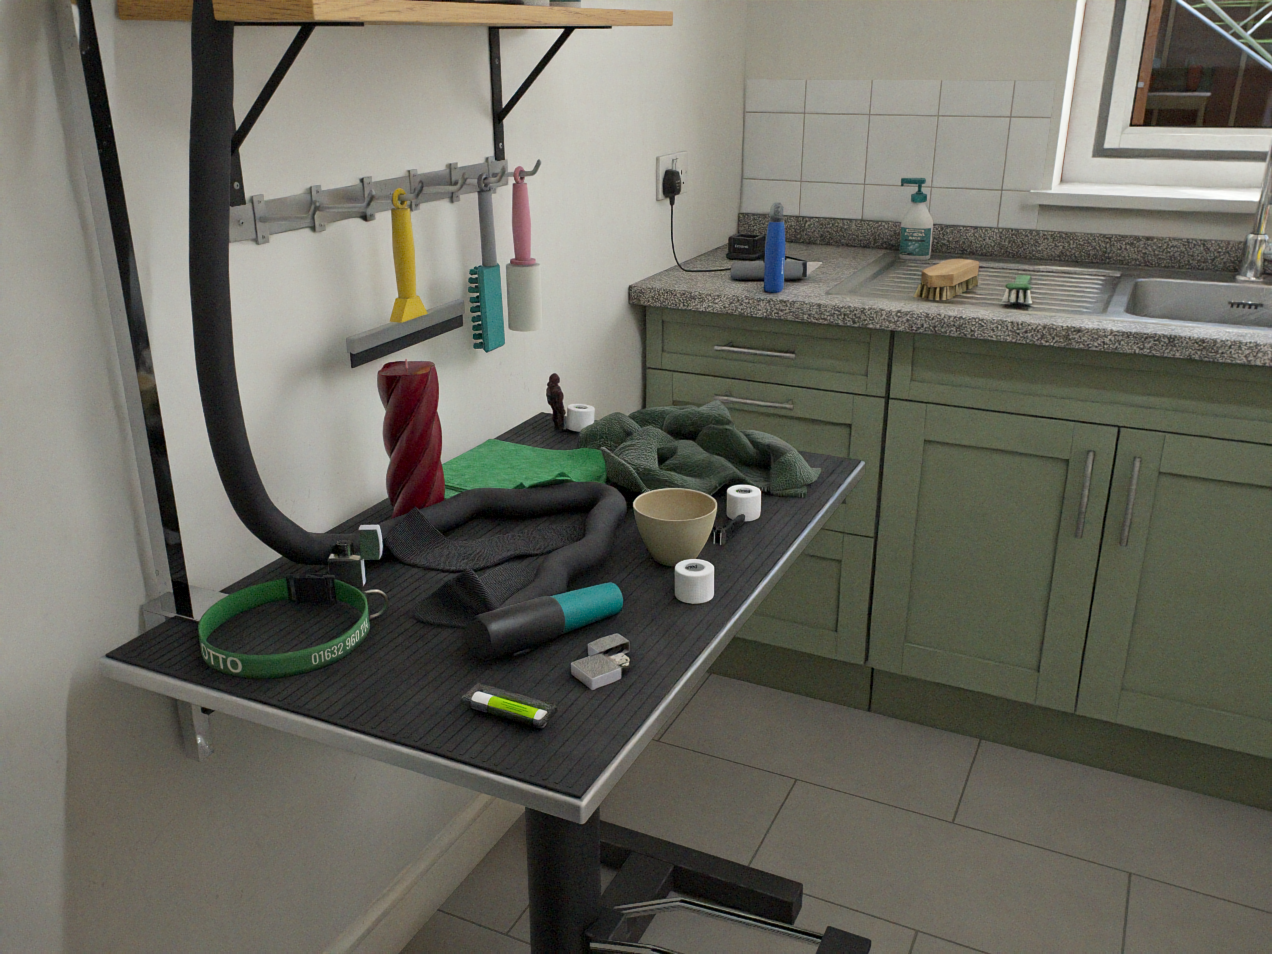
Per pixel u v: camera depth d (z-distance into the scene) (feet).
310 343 4.728
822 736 7.813
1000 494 6.952
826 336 7.078
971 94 7.996
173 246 4.019
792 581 7.781
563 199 6.449
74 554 3.845
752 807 7.100
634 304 7.409
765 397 7.393
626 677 3.670
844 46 8.282
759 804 7.127
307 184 4.573
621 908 5.361
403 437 4.691
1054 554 6.929
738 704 8.186
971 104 8.017
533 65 5.954
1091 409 6.535
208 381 3.778
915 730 7.880
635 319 7.564
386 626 3.995
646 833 6.873
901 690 7.920
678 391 7.657
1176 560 6.631
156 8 3.615
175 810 4.452
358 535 4.406
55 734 3.893
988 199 8.170
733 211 8.891
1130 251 7.844
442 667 3.735
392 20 3.689
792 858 6.664
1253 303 7.214
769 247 7.040
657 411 5.649
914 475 7.123
